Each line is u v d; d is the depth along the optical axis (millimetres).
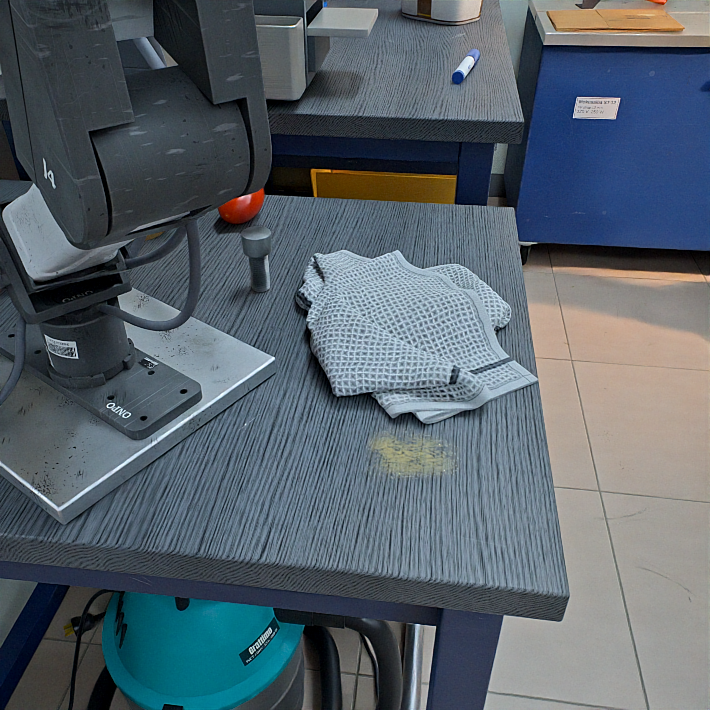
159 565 472
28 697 1193
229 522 482
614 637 1278
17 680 1064
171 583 639
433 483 510
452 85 984
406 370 572
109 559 475
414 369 571
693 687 1206
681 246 2229
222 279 748
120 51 935
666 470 1612
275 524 480
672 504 1531
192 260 414
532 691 1197
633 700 1187
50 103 252
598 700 1186
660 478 1592
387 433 553
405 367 573
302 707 1175
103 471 497
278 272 760
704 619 1308
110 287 542
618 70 1945
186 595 647
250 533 474
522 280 746
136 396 548
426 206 897
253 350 614
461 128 874
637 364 1936
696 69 1921
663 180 2111
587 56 1934
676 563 1407
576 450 1664
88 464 503
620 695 1193
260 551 462
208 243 815
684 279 2307
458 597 450
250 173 320
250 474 518
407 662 1206
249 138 308
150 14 300
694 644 1268
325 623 969
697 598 1344
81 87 255
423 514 487
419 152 935
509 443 544
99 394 550
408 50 1144
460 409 566
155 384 560
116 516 486
